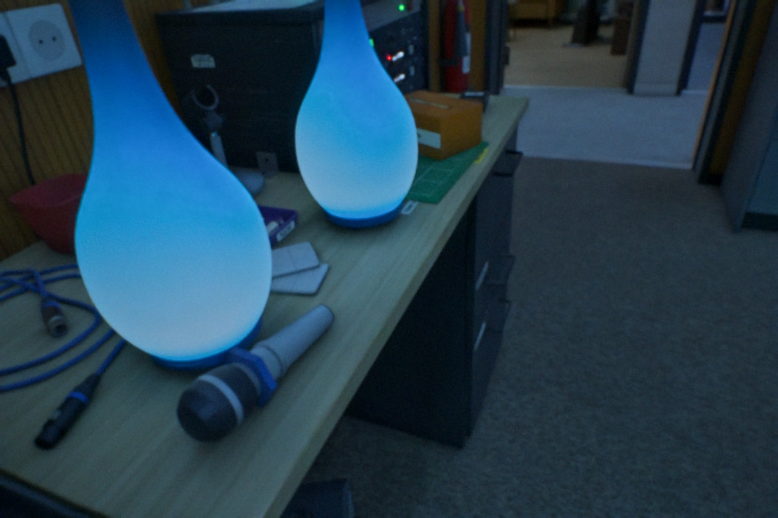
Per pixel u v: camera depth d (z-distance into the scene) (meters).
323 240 0.697
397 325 1.196
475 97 1.131
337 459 1.341
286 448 0.415
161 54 0.922
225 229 0.423
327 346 0.515
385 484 1.271
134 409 0.461
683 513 1.159
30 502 0.298
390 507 1.219
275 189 0.853
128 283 0.402
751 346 1.583
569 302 1.826
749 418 1.362
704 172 2.508
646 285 1.879
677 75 3.718
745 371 1.500
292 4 0.816
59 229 0.670
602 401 1.443
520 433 1.371
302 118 0.642
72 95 0.782
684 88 3.889
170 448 0.422
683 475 1.237
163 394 0.475
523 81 4.427
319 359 0.500
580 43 5.435
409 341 1.208
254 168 0.934
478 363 1.244
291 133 0.863
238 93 0.862
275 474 0.395
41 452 0.428
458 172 0.852
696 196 2.436
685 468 1.252
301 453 0.410
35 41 0.712
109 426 0.447
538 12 6.378
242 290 0.446
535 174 2.775
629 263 2.005
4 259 0.728
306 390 0.467
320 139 0.622
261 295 0.477
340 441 1.389
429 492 1.245
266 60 0.809
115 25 0.364
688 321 1.699
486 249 1.113
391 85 0.639
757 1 2.106
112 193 0.394
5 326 0.581
